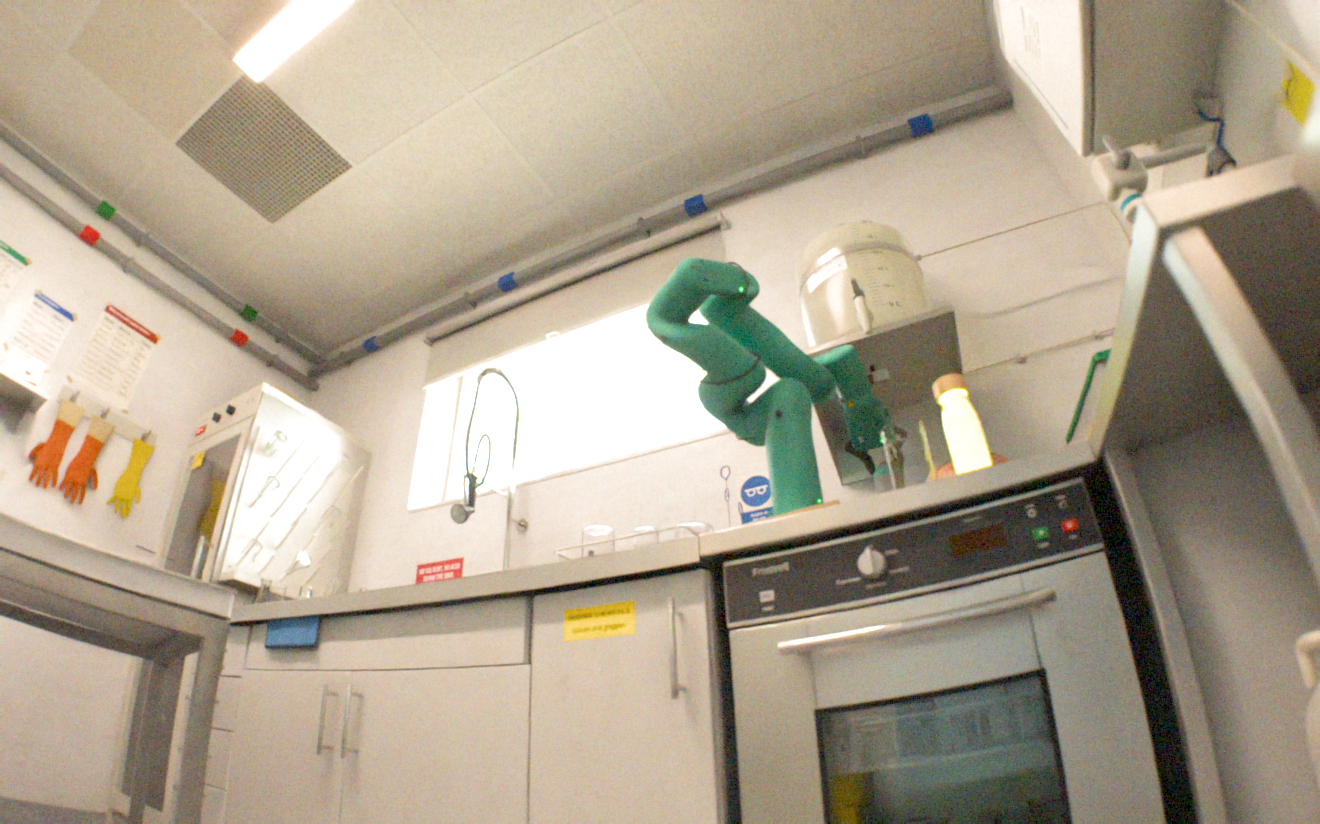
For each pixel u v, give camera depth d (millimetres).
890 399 1647
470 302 2821
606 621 1104
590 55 2028
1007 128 1968
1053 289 1630
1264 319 533
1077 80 839
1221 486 705
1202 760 546
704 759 905
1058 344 1538
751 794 845
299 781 1235
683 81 2130
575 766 989
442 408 2788
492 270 2910
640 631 1066
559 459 2416
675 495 1899
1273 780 503
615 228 2661
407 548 2321
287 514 2200
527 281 2768
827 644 858
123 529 2097
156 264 2510
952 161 2013
